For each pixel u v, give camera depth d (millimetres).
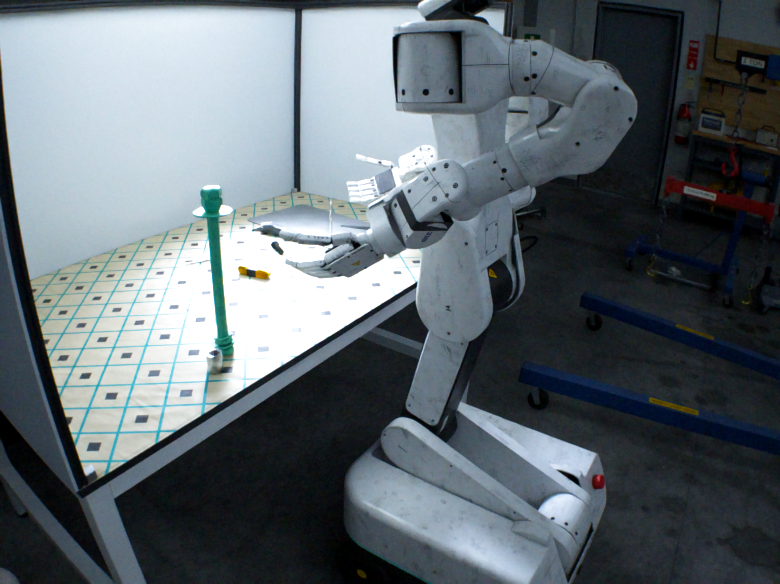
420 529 1153
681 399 2261
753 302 3264
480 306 1035
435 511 1204
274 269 1534
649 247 3679
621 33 5033
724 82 4513
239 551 1487
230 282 1443
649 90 5087
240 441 1939
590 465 1349
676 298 3259
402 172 1594
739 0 4147
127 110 1530
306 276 1499
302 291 1412
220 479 1754
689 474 1819
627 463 1889
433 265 1063
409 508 1210
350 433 2020
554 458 1375
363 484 1275
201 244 1695
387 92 1915
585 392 2038
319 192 2250
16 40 1150
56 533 1196
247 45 1847
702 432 1850
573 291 3280
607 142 745
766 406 2195
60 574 1304
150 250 1636
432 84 770
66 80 1321
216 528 1558
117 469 793
